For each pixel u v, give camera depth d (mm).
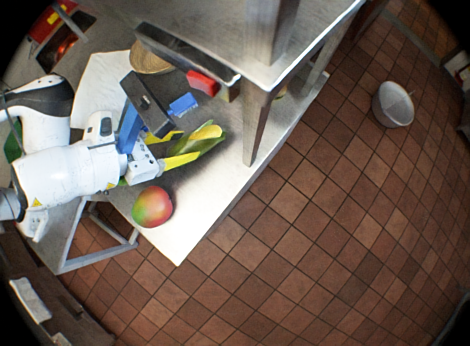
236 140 646
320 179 1539
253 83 162
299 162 1553
